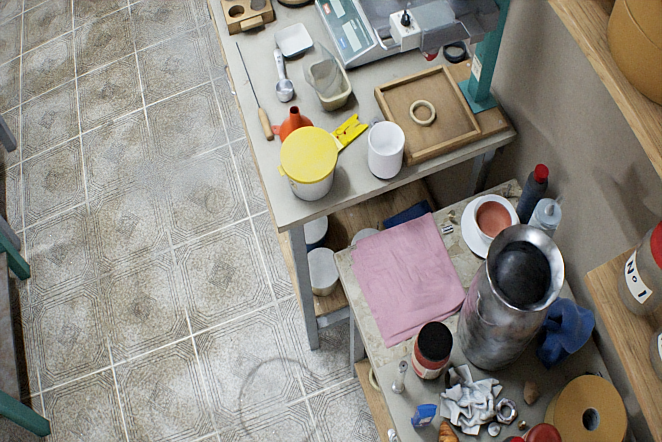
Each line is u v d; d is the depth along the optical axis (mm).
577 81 1090
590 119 1084
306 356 2035
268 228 2258
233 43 1522
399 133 1285
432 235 1377
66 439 1887
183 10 2807
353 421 1931
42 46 2756
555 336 1180
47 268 2192
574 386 1145
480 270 1111
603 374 1222
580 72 1070
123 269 2189
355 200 1316
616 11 660
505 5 1161
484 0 1148
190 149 2428
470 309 1131
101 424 1918
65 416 1926
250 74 1471
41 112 2554
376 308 1307
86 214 2300
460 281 1322
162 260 2205
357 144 1370
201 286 2156
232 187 2342
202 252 2218
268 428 1923
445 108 1394
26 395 1955
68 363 2017
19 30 2830
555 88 1179
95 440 1891
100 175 2383
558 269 1021
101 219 2288
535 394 1191
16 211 2314
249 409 1953
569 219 1273
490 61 1292
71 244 2239
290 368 2017
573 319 1184
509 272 1220
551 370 1233
